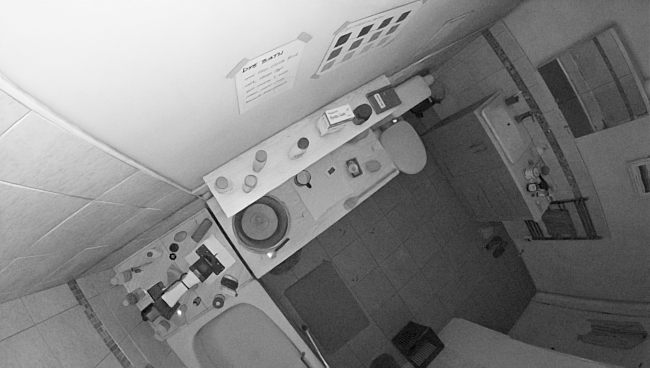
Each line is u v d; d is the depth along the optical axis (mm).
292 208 1493
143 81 300
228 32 325
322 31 481
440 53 1643
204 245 1520
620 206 1611
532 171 1915
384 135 2175
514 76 1977
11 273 409
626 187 1513
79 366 654
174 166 648
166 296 1032
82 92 240
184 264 1484
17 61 146
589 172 1777
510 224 2827
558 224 2150
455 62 2389
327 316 2184
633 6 939
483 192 2389
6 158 202
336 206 1563
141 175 530
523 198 2021
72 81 217
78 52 195
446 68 2512
